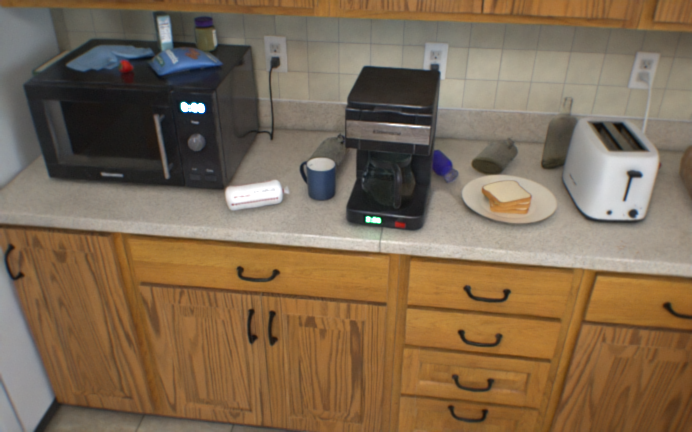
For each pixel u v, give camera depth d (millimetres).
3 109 1774
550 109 1950
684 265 1466
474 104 1973
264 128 2101
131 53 1772
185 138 1652
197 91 1584
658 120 1915
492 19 1537
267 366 1880
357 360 1812
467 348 1720
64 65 1742
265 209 1667
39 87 1626
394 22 1866
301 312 1729
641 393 1728
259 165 1878
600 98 1910
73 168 1753
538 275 1554
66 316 1862
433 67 1886
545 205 1657
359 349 1788
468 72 1919
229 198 1623
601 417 1799
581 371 1710
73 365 1985
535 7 1489
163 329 1837
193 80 1644
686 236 1562
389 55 1922
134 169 1729
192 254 1665
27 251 1748
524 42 1848
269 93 2044
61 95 1631
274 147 1980
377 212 1563
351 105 1425
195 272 1699
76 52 1837
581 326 1634
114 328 1861
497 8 1502
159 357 1906
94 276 1765
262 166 1872
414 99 1421
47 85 1621
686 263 1468
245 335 1806
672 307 1553
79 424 2182
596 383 1735
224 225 1601
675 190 1754
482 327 1671
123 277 1771
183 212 1653
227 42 1969
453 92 1960
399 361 1811
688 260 1477
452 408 1846
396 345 1778
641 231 1580
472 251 1523
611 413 1785
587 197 1600
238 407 1999
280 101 2044
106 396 2047
